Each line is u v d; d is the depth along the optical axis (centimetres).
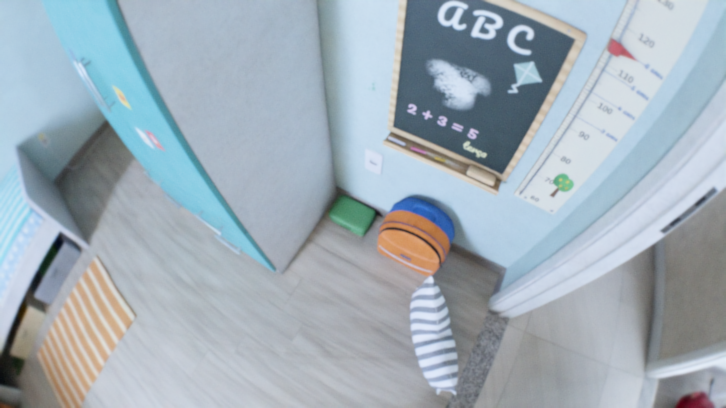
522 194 88.0
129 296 118.7
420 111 83.9
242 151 73.6
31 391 68.4
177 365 104.2
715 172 27.2
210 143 61.6
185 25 41.0
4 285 68.2
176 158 64.5
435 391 105.6
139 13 31.5
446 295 128.7
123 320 110.6
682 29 27.7
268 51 64.8
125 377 95.4
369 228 146.3
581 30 43.7
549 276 81.0
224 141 65.7
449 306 125.9
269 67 68.1
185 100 49.7
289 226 119.1
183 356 107.0
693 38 27.3
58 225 104.7
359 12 68.8
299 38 72.5
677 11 26.1
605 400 94.0
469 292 129.4
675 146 35.6
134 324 111.2
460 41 60.7
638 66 40.3
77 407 76.7
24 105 101.6
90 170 162.6
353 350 115.1
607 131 55.8
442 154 92.9
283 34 66.2
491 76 63.5
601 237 57.9
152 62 38.8
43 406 67.0
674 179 35.7
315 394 104.1
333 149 125.8
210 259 133.9
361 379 108.4
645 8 31.0
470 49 61.0
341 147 121.7
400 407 102.0
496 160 82.8
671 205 39.2
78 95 147.1
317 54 83.8
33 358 82.0
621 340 110.4
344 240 142.5
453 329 120.2
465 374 109.2
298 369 109.5
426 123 86.3
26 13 70.4
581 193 75.0
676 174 34.9
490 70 62.4
